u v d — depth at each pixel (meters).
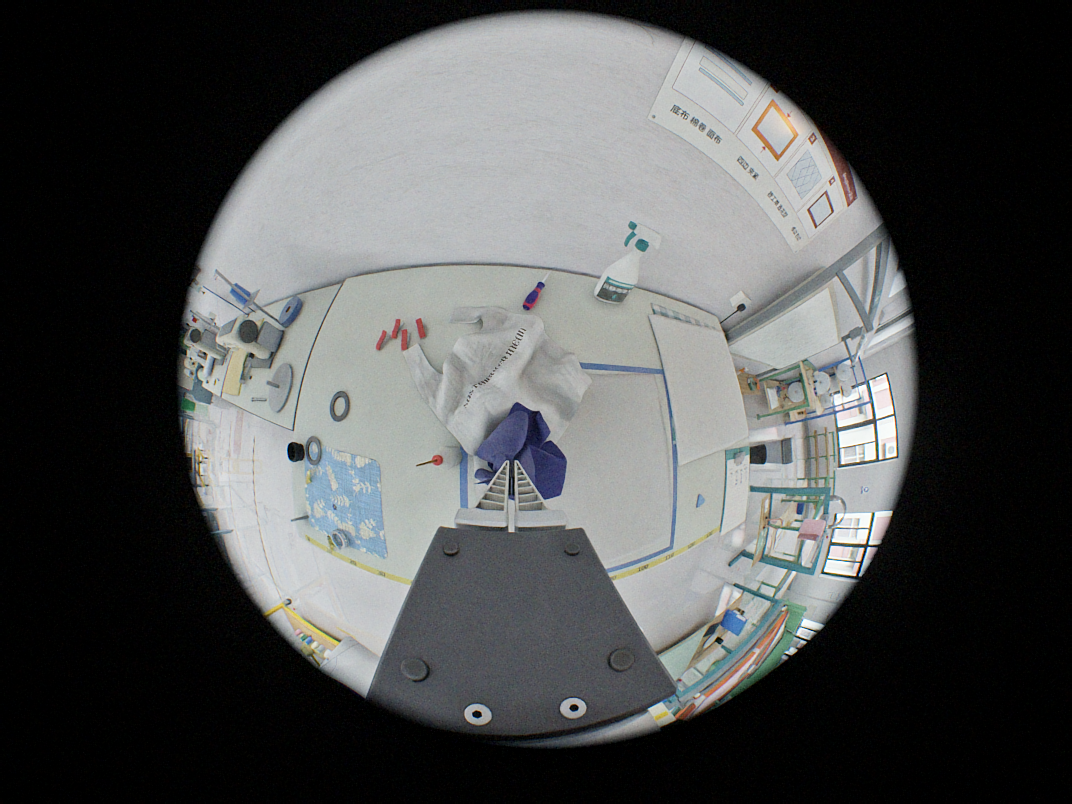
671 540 0.365
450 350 0.429
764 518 0.914
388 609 0.480
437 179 0.262
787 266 0.327
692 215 0.332
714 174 0.195
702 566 0.975
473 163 0.246
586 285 0.575
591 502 0.376
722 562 0.993
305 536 0.159
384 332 0.389
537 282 0.542
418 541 0.277
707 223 0.338
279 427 0.668
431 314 0.449
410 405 0.372
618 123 0.156
